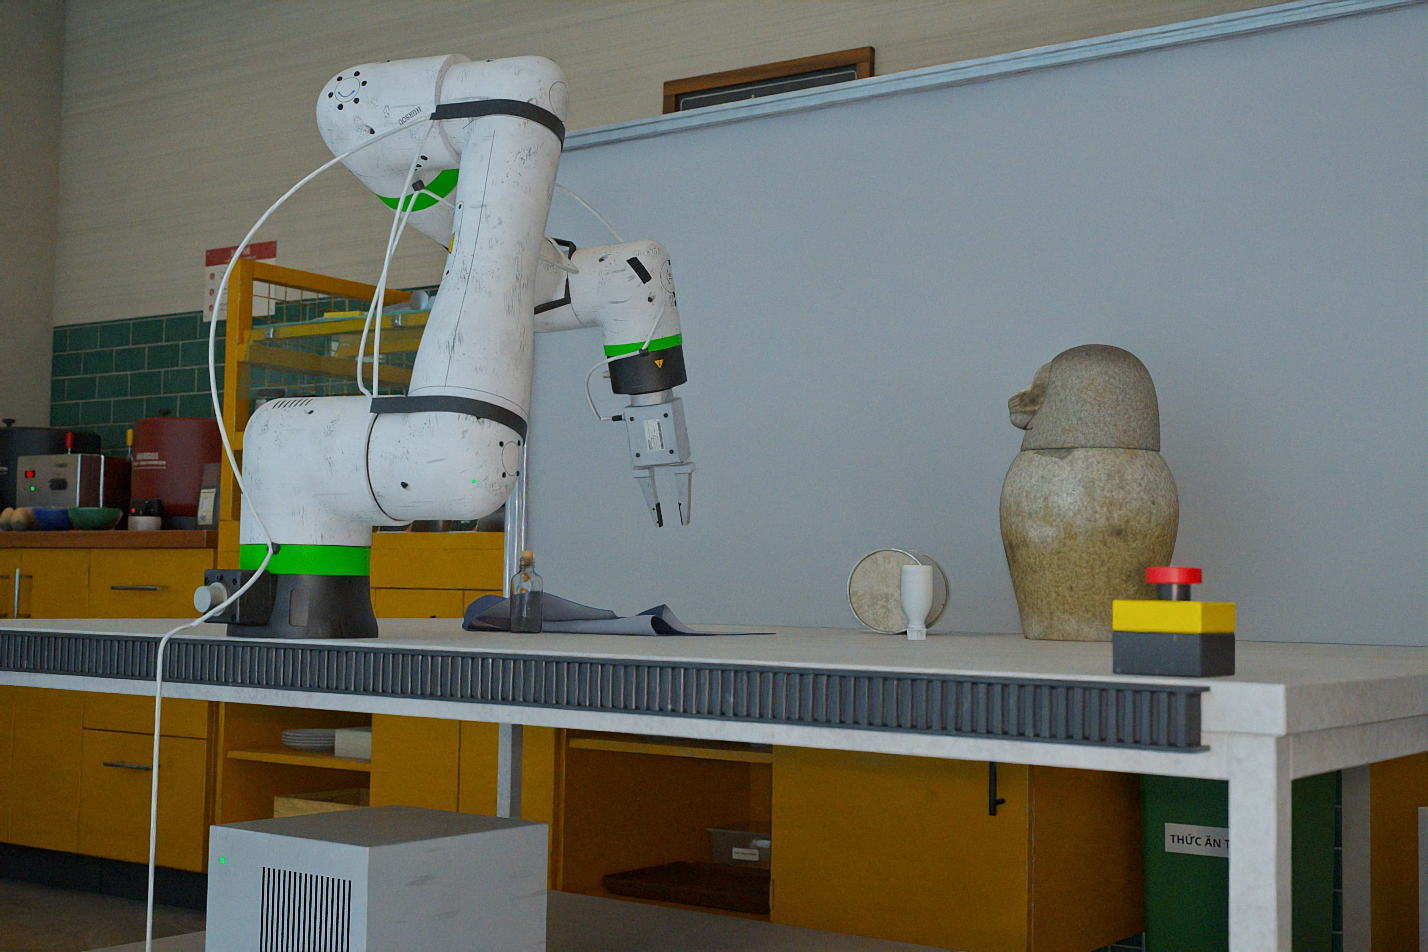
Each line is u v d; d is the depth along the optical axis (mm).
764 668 1425
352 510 1863
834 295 3004
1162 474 2369
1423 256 2448
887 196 2955
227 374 4148
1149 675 1319
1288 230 2559
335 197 5010
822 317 3015
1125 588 2341
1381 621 2450
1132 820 3329
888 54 4037
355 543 1897
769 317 3079
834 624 2964
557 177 3386
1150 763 1276
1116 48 2699
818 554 2991
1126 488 2330
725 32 4294
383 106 1985
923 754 1384
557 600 2255
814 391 3016
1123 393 2368
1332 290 2517
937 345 2882
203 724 4163
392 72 1996
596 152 3333
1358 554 2473
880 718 1361
